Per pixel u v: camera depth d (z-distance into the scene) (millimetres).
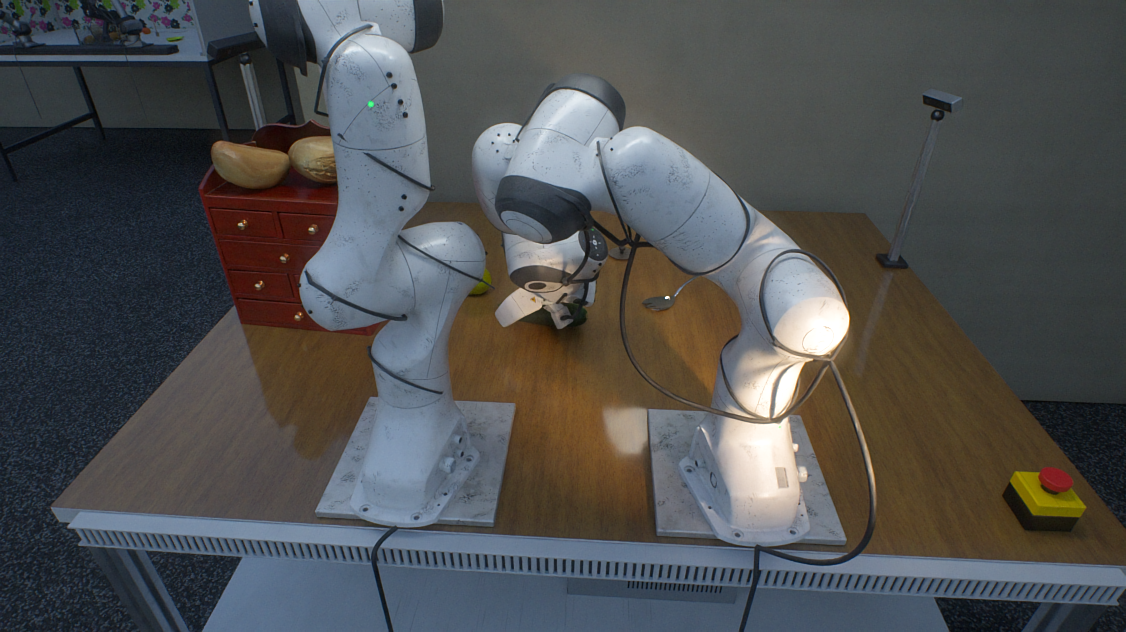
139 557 1104
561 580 1481
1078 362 2256
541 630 1378
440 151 1999
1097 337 2196
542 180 728
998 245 2040
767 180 1978
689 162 719
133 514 975
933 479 1027
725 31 1758
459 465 1024
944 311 1453
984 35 1717
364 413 1143
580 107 751
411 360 899
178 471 1044
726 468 924
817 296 737
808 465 1035
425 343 899
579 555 913
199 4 3650
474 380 1245
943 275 2110
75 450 2166
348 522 959
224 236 1294
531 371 1269
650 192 705
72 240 3538
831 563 755
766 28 1747
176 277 3179
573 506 984
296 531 948
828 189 1980
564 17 1767
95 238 3558
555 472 1043
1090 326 2175
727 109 1871
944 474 1036
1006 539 928
